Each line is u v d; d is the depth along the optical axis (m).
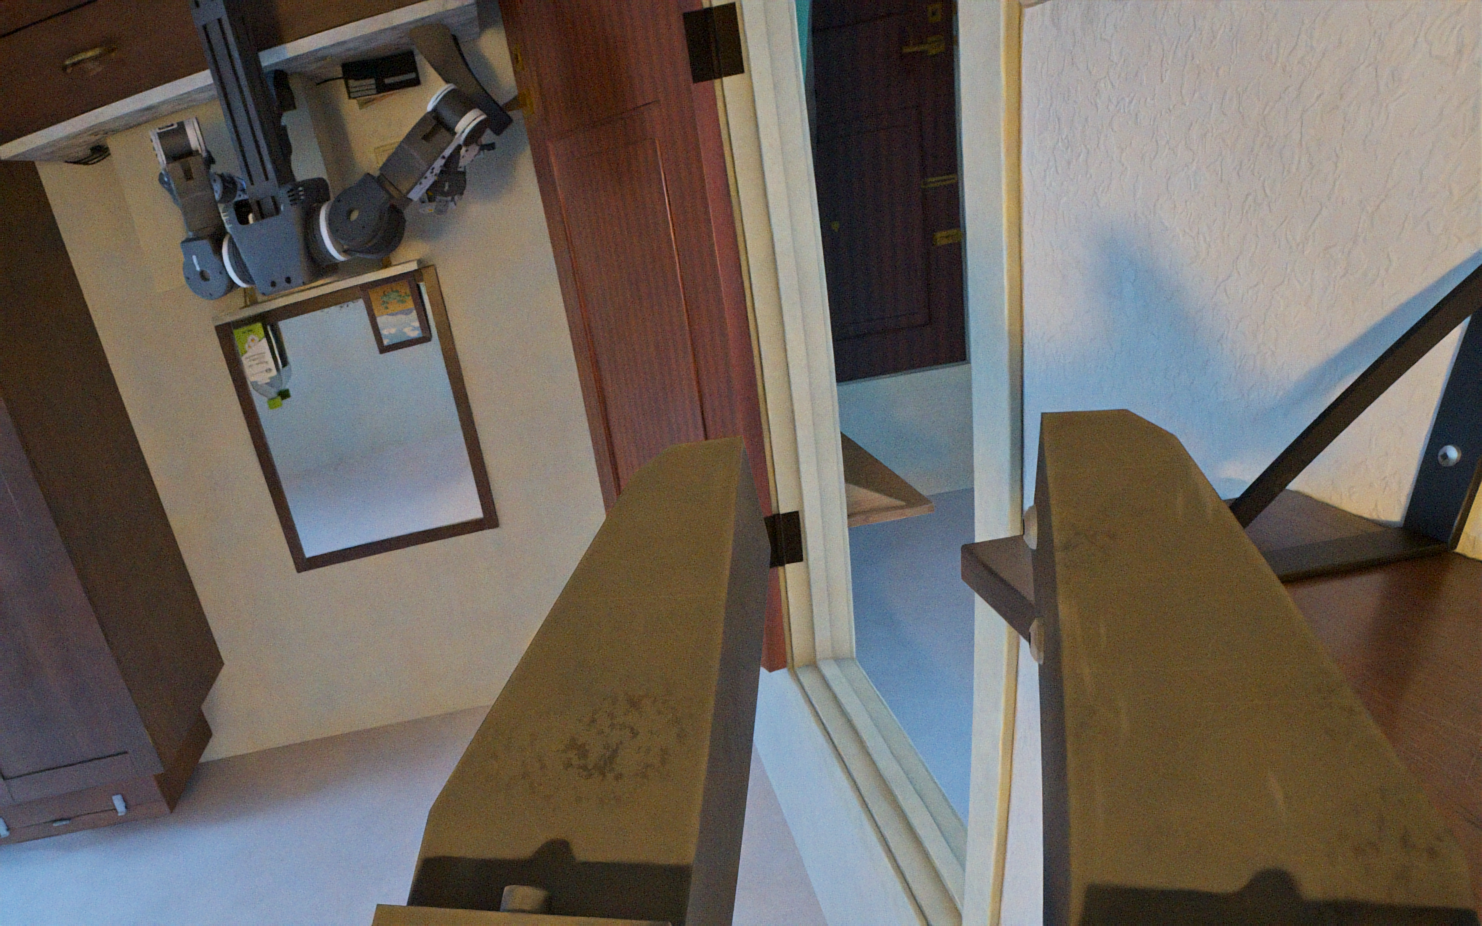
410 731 2.880
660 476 0.133
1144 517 0.102
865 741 1.451
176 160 1.535
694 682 0.117
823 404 1.453
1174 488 0.102
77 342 2.239
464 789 0.124
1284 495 0.388
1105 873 0.089
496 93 2.030
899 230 2.980
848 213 2.965
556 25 1.539
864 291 3.097
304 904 2.298
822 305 1.380
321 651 2.831
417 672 2.854
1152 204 0.444
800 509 1.548
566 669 0.126
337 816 2.587
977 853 0.894
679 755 0.114
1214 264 0.411
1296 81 0.347
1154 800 0.090
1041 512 0.117
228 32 1.374
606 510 2.309
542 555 2.643
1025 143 0.544
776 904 1.905
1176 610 0.096
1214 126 0.391
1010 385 0.632
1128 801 0.091
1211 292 0.417
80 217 2.204
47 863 2.770
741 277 1.359
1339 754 0.084
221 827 2.690
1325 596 0.316
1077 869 0.090
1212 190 0.401
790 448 1.495
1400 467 0.336
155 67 1.654
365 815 2.557
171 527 2.643
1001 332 0.620
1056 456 0.109
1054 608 0.106
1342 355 0.352
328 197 1.553
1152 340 0.472
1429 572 0.312
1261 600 0.093
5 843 2.657
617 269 1.721
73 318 2.234
